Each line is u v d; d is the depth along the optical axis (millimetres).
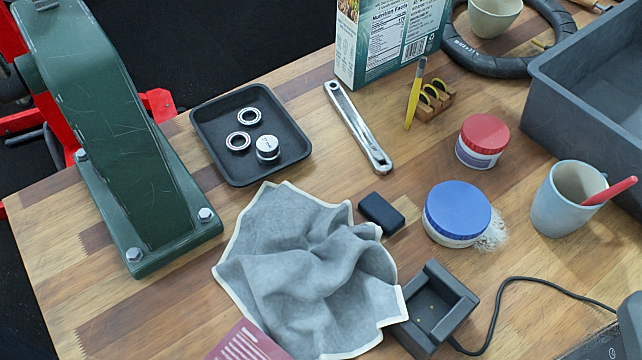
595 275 590
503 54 849
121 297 565
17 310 1393
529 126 710
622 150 592
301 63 825
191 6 2330
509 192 666
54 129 1600
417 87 656
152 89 1976
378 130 733
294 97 774
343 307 560
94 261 593
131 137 442
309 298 533
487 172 687
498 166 694
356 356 528
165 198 520
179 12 2306
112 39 2177
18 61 442
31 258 594
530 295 573
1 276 1458
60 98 396
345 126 737
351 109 740
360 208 633
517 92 790
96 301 561
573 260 602
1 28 1266
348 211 616
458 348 521
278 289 527
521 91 791
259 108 755
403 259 601
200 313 555
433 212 596
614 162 613
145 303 561
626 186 509
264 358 478
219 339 537
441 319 491
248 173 677
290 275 529
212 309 559
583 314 559
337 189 665
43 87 457
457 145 693
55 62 398
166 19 2271
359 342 535
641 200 610
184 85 1992
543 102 659
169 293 570
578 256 606
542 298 571
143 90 1972
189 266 592
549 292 576
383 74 799
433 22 778
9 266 1480
